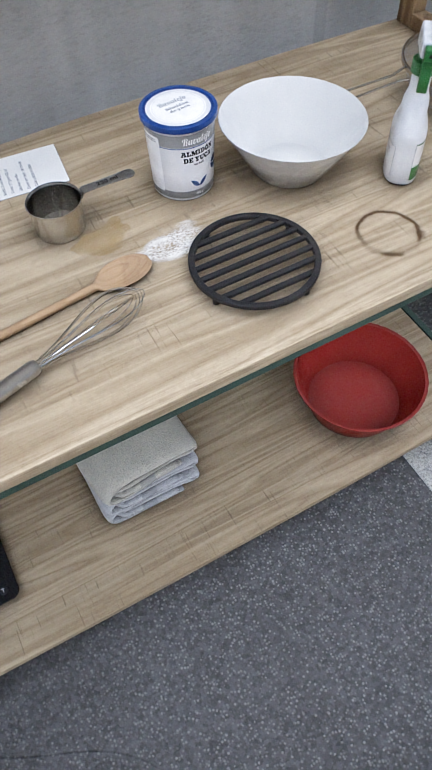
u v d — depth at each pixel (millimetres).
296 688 1356
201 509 1386
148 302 826
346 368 1586
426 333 1671
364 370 1581
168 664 1391
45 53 1035
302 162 847
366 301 819
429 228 894
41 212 914
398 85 1105
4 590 1272
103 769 1275
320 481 1417
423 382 1441
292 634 1421
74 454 718
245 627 1433
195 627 1435
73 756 1290
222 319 807
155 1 1062
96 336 796
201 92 878
